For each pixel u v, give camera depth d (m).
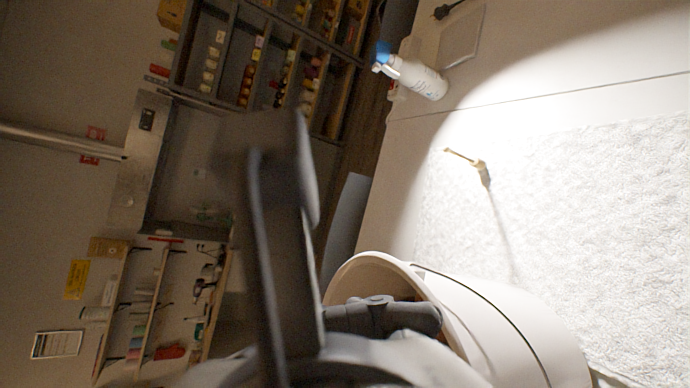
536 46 0.459
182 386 0.058
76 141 1.976
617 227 0.320
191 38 2.415
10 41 1.932
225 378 0.055
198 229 2.524
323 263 0.871
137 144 1.986
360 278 0.374
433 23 0.726
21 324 2.168
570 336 0.326
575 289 0.341
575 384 0.281
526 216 0.411
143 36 2.281
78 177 2.208
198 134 2.572
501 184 0.457
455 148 0.561
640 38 0.342
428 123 0.657
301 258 0.052
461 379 0.055
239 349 2.556
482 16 0.571
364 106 2.566
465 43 0.598
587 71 0.385
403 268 0.256
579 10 0.412
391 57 0.556
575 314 0.336
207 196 2.684
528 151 0.429
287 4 2.797
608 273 0.318
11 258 2.088
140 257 2.491
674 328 0.268
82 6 2.081
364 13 2.729
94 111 2.199
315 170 2.575
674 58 0.311
